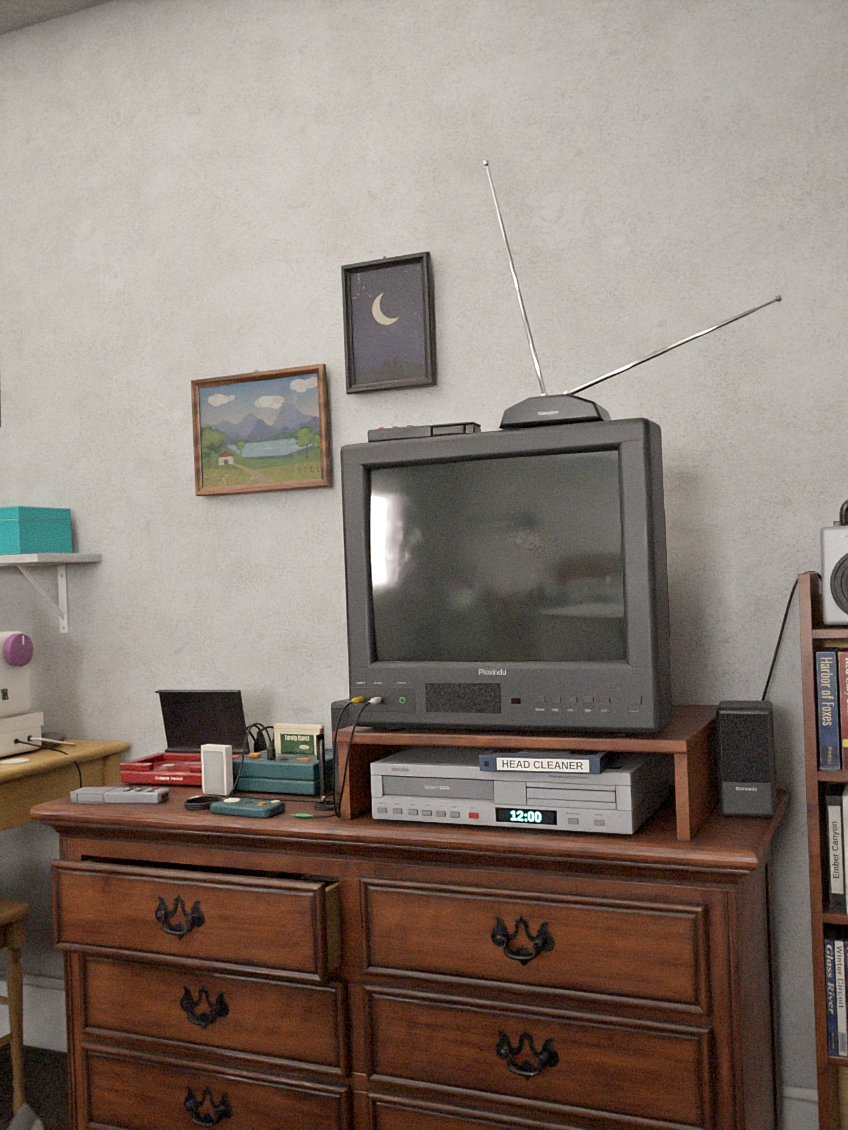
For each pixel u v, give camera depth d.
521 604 1.678
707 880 1.587
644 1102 1.623
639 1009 1.634
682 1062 1.599
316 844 1.829
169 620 2.542
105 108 2.592
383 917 1.790
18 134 2.699
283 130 2.400
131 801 2.029
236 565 2.466
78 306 2.633
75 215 2.633
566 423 1.669
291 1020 1.863
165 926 1.891
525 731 1.732
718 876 1.576
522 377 2.190
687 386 2.060
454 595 1.721
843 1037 1.773
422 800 1.761
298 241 2.389
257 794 2.074
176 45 2.508
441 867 1.759
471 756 1.824
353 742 1.803
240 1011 1.904
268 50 2.412
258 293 2.432
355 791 1.842
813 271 1.968
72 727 2.661
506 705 1.686
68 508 2.613
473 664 1.709
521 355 2.190
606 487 1.629
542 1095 1.686
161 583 2.549
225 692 2.259
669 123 2.066
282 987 1.869
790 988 2.004
